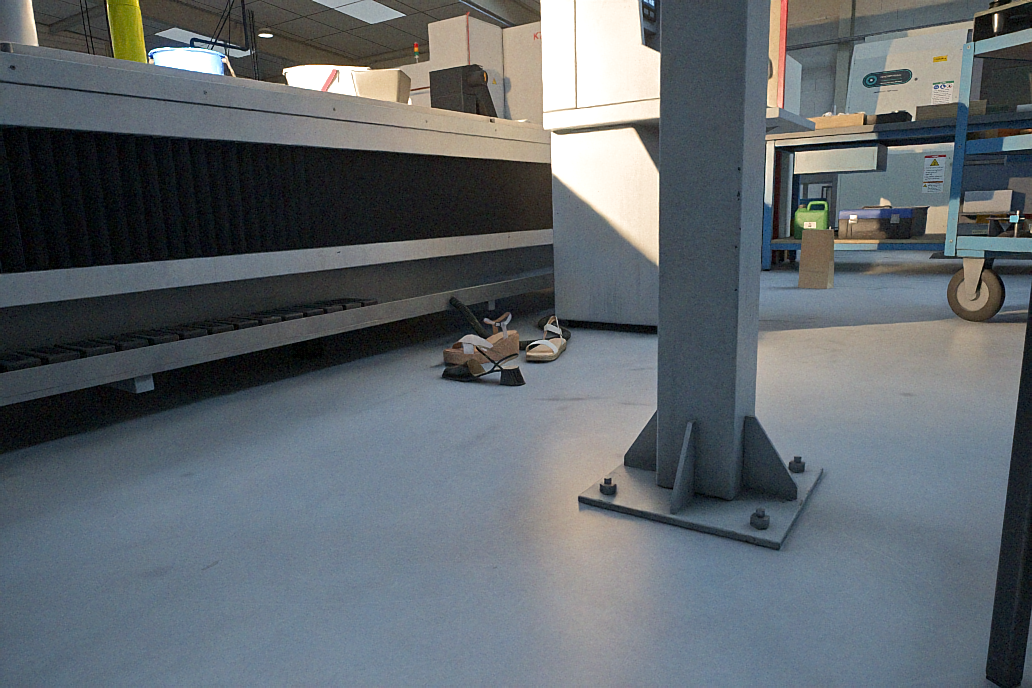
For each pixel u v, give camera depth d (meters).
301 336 1.810
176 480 1.189
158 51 2.492
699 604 0.770
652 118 2.189
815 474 1.093
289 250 1.898
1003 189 5.292
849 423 1.372
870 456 1.193
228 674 0.678
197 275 1.663
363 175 2.119
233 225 1.770
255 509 1.060
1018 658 0.614
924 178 5.568
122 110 1.483
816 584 0.802
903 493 1.040
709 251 0.952
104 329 1.608
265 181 1.810
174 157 1.636
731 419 0.979
